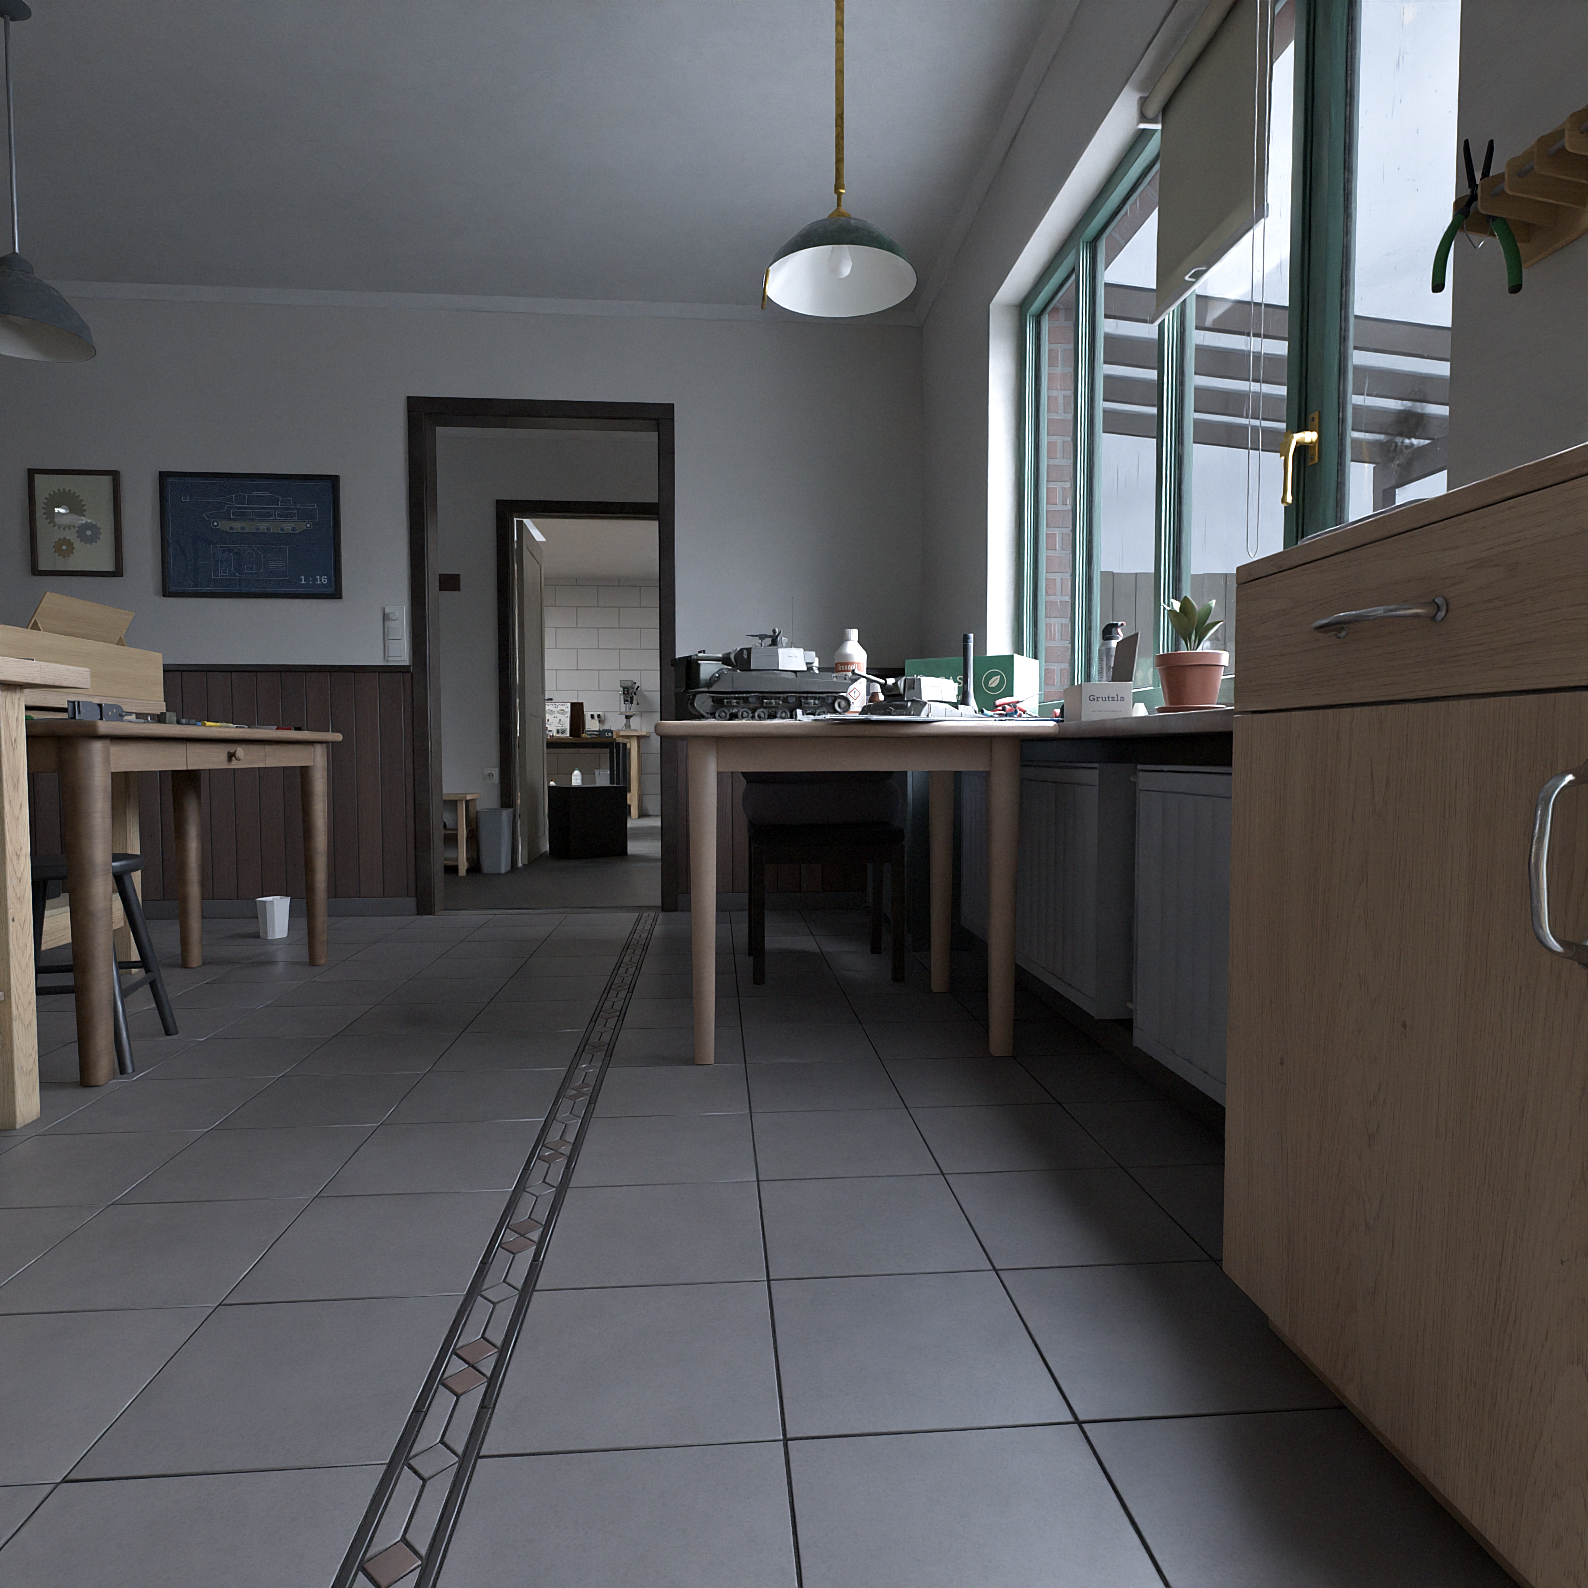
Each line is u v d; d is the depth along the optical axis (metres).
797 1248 1.374
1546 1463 0.730
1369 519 1.009
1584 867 0.695
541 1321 1.199
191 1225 1.444
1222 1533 0.872
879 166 3.172
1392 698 0.891
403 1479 0.939
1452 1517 0.890
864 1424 1.014
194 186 3.279
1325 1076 0.992
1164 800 1.780
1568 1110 0.710
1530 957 0.742
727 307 4.155
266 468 4.071
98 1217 1.469
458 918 4.114
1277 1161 1.077
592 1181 1.590
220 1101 1.957
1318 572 0.999
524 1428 1.009
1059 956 2.329
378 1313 1.216
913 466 4.289
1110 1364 1.113
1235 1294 1.256
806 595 4.277
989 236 3.234
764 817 2.913
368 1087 2.038
